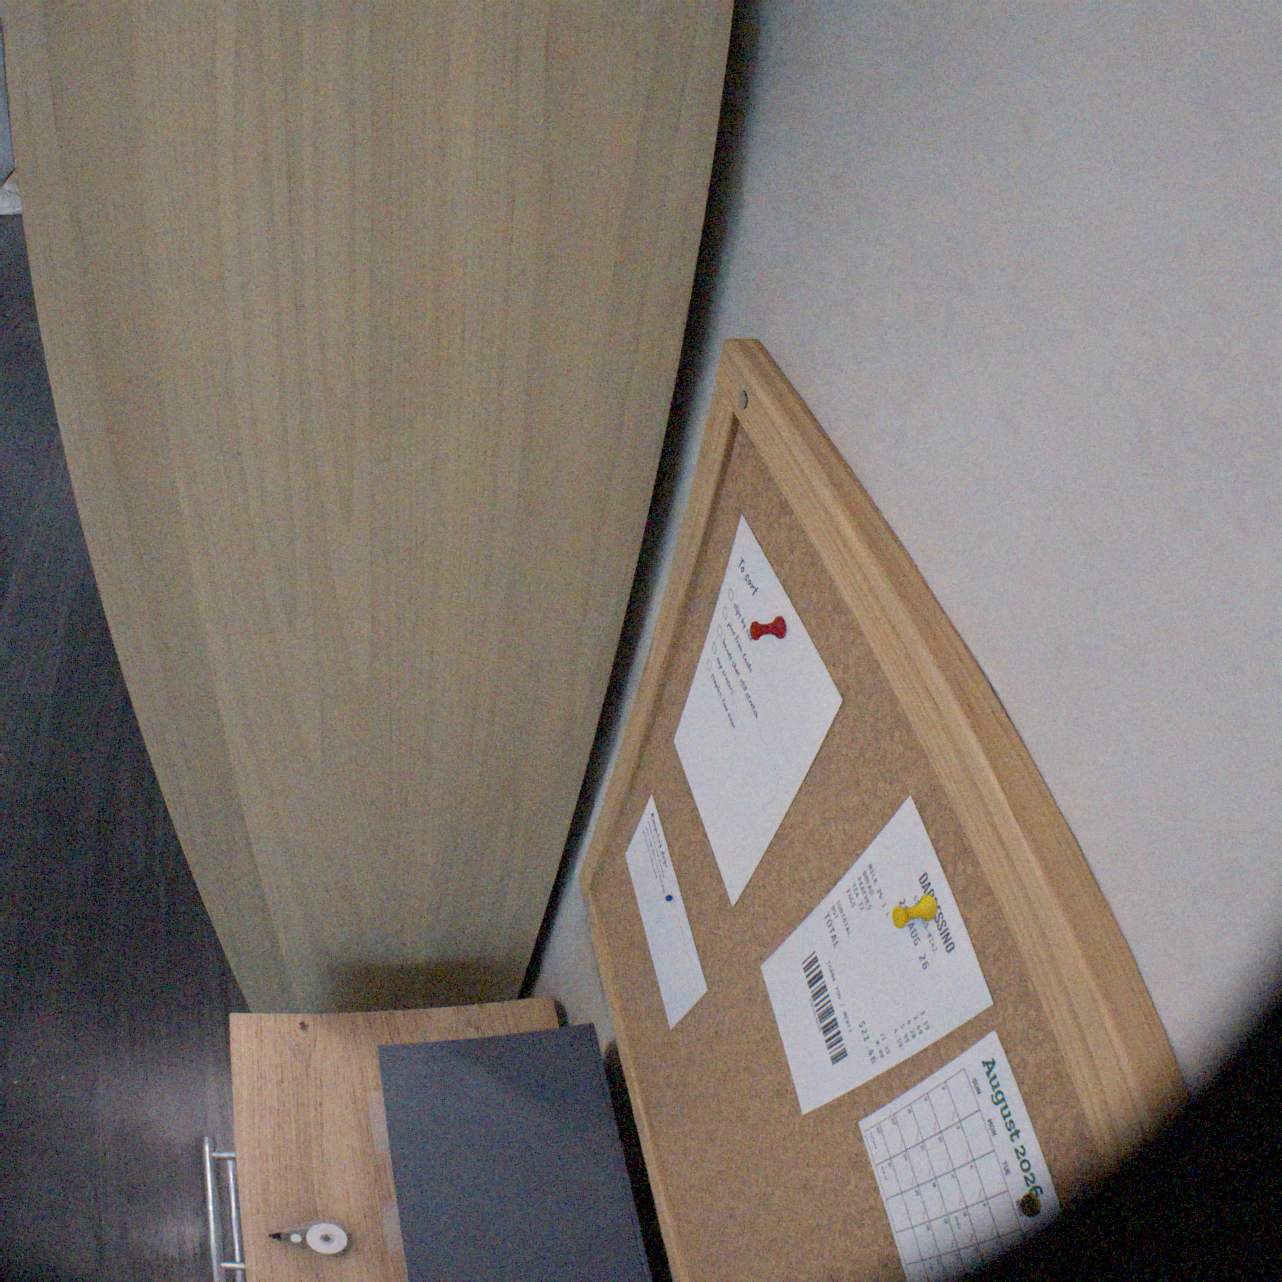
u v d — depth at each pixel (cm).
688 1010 40.1
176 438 42.6
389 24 34.0
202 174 36.2
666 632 45.7
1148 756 15.8
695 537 42.0
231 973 143.2
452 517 47.1
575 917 69.4
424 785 59.6
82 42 32.5
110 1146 107.5
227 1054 128.3
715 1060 35.9
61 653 206.3
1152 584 16.5
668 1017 42.8
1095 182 18.3
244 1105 59.3
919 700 23.7
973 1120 16.7
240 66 34.1
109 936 145.9
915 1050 20.7
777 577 34.5
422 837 63.4
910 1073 20.7
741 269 40.3
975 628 23.6
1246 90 12.9
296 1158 55.3
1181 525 15.7
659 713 47.9
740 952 35.1
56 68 32.9
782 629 33.4
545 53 35.3
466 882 68.3
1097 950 14.7
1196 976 12.0
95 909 150.5
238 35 33.4
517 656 53.4
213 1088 121.8
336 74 34.8
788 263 35.8
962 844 21.2
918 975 21.7
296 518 45.9
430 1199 41.6
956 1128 17.3
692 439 46.8
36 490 256.4
